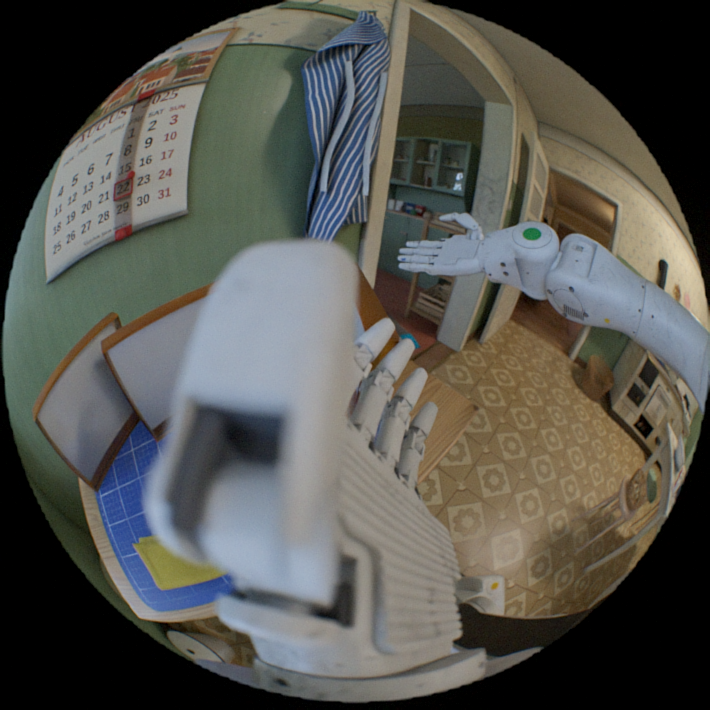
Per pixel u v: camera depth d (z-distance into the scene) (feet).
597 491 2.526
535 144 3.035
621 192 2.407
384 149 1.478
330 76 0.707
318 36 0.400
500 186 3.733
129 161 0.445
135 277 0.874
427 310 7.031
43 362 0.369
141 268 0.882
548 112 2.460
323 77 0.713
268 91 0.706
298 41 0.399
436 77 3.586
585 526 1.951
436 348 6.309
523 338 7.523
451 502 3.038
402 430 0.409
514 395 5.089
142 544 0.350
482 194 4.141
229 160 0.911
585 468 3.152
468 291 5.451
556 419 4.452
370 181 1.636
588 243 0.567
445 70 2.896
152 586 0.217
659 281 2.219
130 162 0.455
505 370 5.862
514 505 2.858
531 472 3.359
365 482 0.172
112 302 0.806
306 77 0.705
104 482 0.475
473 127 5.820
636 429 3.237
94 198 0.388
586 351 6.227
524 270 0.851
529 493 2.998
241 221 1.204
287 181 1.245
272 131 0.946
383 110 1.208
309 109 0.843
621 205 2.742
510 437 4.074
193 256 1.103
